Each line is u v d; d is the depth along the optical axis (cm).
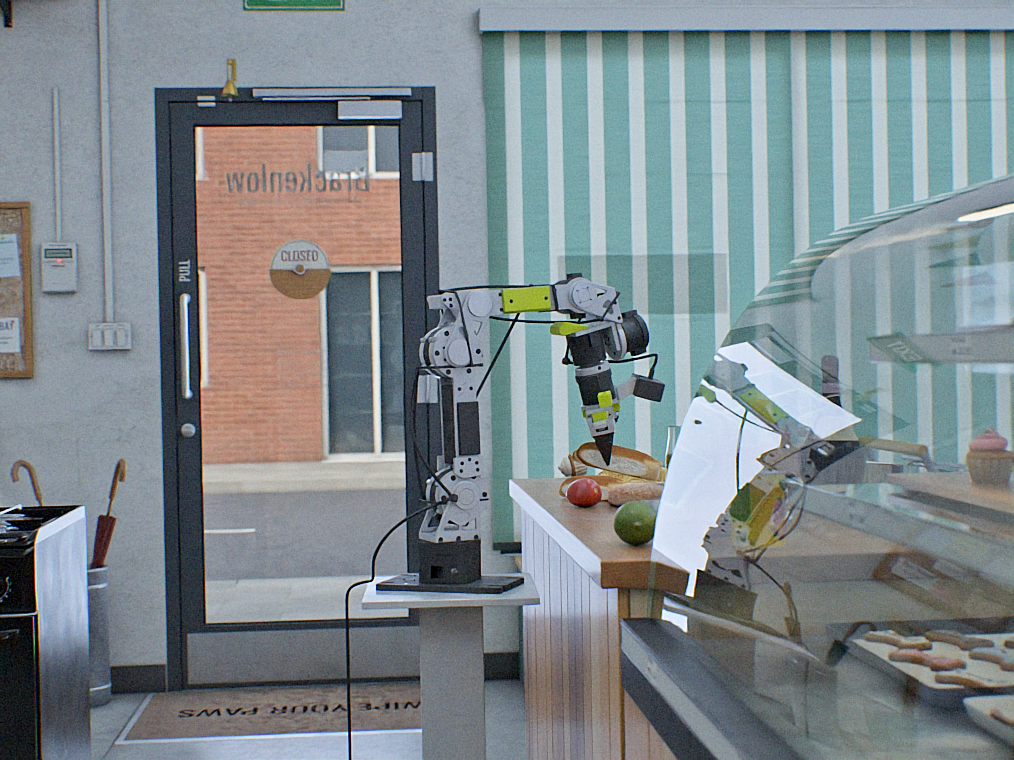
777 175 573.0
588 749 238.9
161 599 558.6
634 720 194.3
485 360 567.2
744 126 571.9
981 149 579.3
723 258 571.5
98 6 554.5
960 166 578.8
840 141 574.9
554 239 566.5
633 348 262.1
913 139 577.2
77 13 553.9
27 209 551.3
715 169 571.2
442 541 246.3
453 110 565.2
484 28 558.0
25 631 279.1
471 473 247.9
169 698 545.6
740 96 571.8
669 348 570.1
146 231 556.7
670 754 169.9
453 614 245.7
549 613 290.8
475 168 566.1
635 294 569.0
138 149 556.2
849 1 576.8
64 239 554.4
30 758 279.4
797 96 573.6
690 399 570.8
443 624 245.7
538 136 565.7
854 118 575.2
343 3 561.2
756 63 572.2
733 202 571.7
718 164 571.3
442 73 564.8
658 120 569.3
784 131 573.1
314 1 560.4
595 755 231.3
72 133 554.2
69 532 314.8
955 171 578.5
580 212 567.1
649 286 569.4
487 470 567.7
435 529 253.1
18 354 552.4
